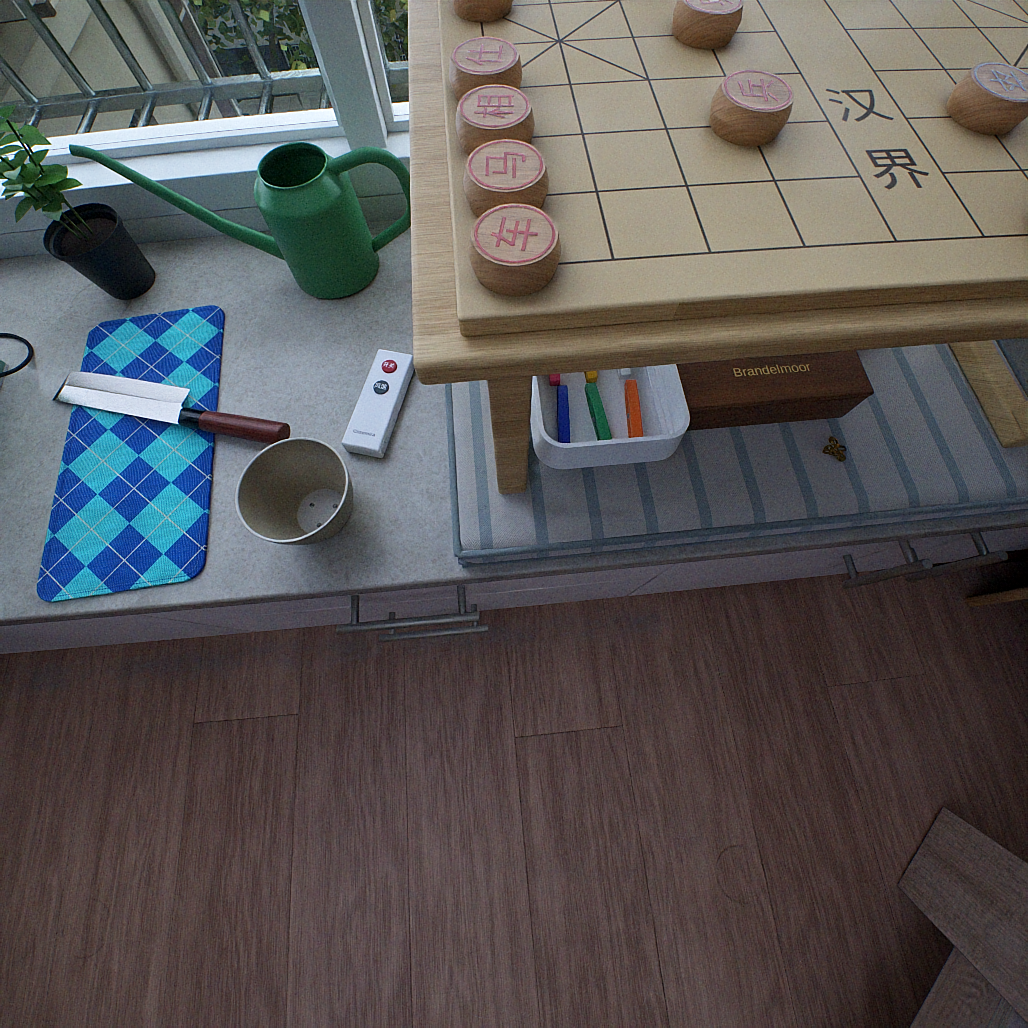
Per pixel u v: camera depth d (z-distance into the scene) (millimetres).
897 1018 646
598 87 232
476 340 190
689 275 186
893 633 842
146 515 457
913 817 738
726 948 681
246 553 447
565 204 201
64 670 833
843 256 189
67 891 712
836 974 667
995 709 793
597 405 428
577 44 246
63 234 517
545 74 236
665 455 395
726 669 824
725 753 776
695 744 782
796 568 688
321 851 732
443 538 450
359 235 514
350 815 750
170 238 602
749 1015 652
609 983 669
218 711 807
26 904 706
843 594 868
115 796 761
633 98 228
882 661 825
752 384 404
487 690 816
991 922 563
